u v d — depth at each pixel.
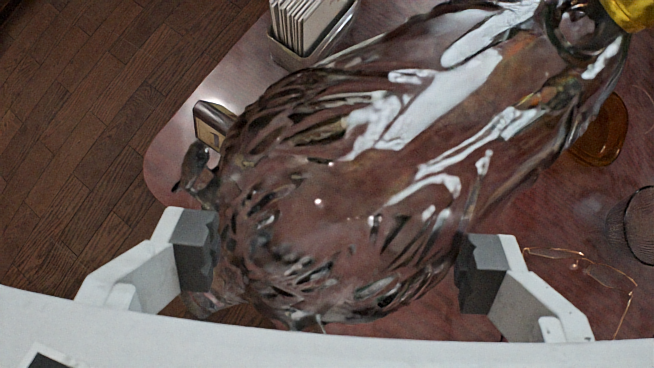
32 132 1.121
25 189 1.100
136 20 1.172
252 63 0.502
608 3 0.116
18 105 1.129
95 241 1.093
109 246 1.093
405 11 0.517
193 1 1.184
